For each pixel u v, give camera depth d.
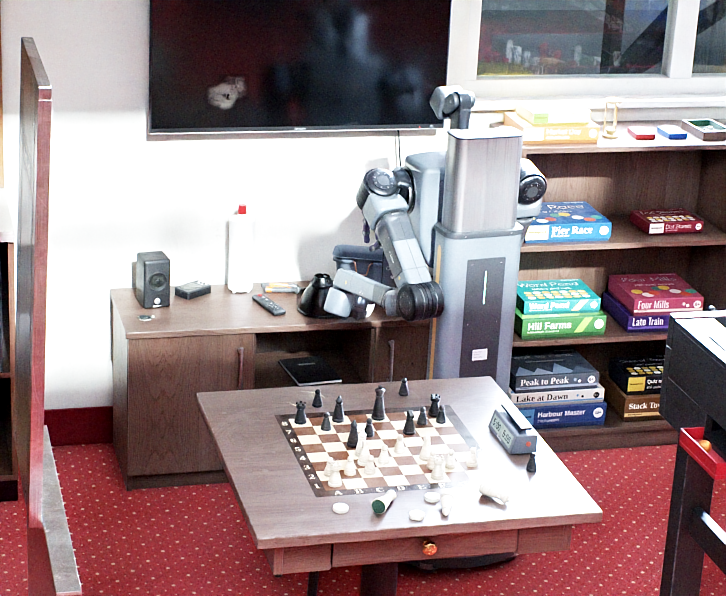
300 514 3.848
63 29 5.342
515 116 5.661
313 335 5.871
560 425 5.912
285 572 3.837
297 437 4.228
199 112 5.456
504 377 5.010
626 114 5.917
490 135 4.763
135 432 5.421
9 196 5.476
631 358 6.114
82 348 5.709
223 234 5.698
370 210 4.891
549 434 5.882
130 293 5.615
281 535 3.751
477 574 5.108
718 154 5.893
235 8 5.373
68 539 3.603
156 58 5.364
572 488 4.037
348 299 5.150
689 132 5.790
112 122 5.479
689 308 5.884
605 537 5.367
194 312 5.481
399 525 3.821
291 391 4.494
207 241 5.693
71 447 5.788
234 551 5.168
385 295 4.924
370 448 4.189
